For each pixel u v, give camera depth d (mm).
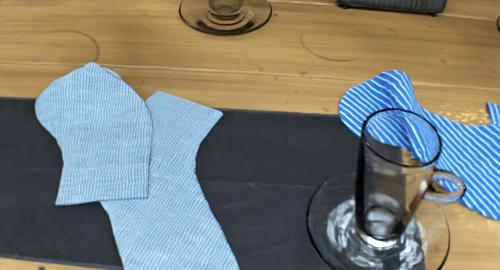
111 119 488
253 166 454
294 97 529
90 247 385
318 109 517
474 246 398
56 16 634
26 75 542
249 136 482
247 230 404
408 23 650
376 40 616
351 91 534
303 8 664
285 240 398
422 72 571
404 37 624
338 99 529
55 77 541
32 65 556
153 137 472
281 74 559
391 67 575
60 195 417
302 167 455
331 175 449
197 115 497
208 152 465
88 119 487
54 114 484
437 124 501
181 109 502
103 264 375
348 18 651
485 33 644
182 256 378
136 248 381
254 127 491
